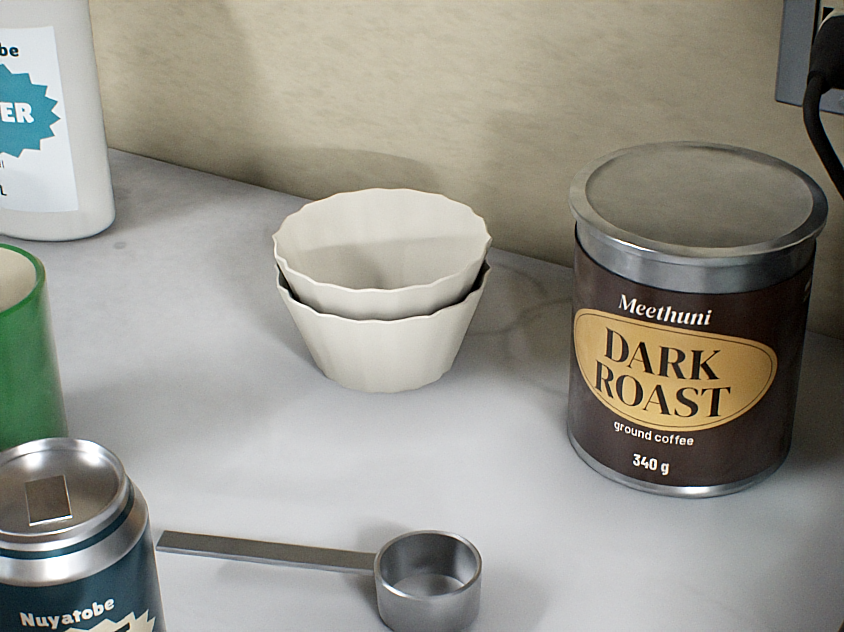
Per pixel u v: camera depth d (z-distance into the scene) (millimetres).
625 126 831
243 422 762
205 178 993
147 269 893
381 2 874
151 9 966
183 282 880
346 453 738
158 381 794
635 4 793
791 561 665
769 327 663
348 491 713
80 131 888
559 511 698
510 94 859
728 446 690
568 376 791
